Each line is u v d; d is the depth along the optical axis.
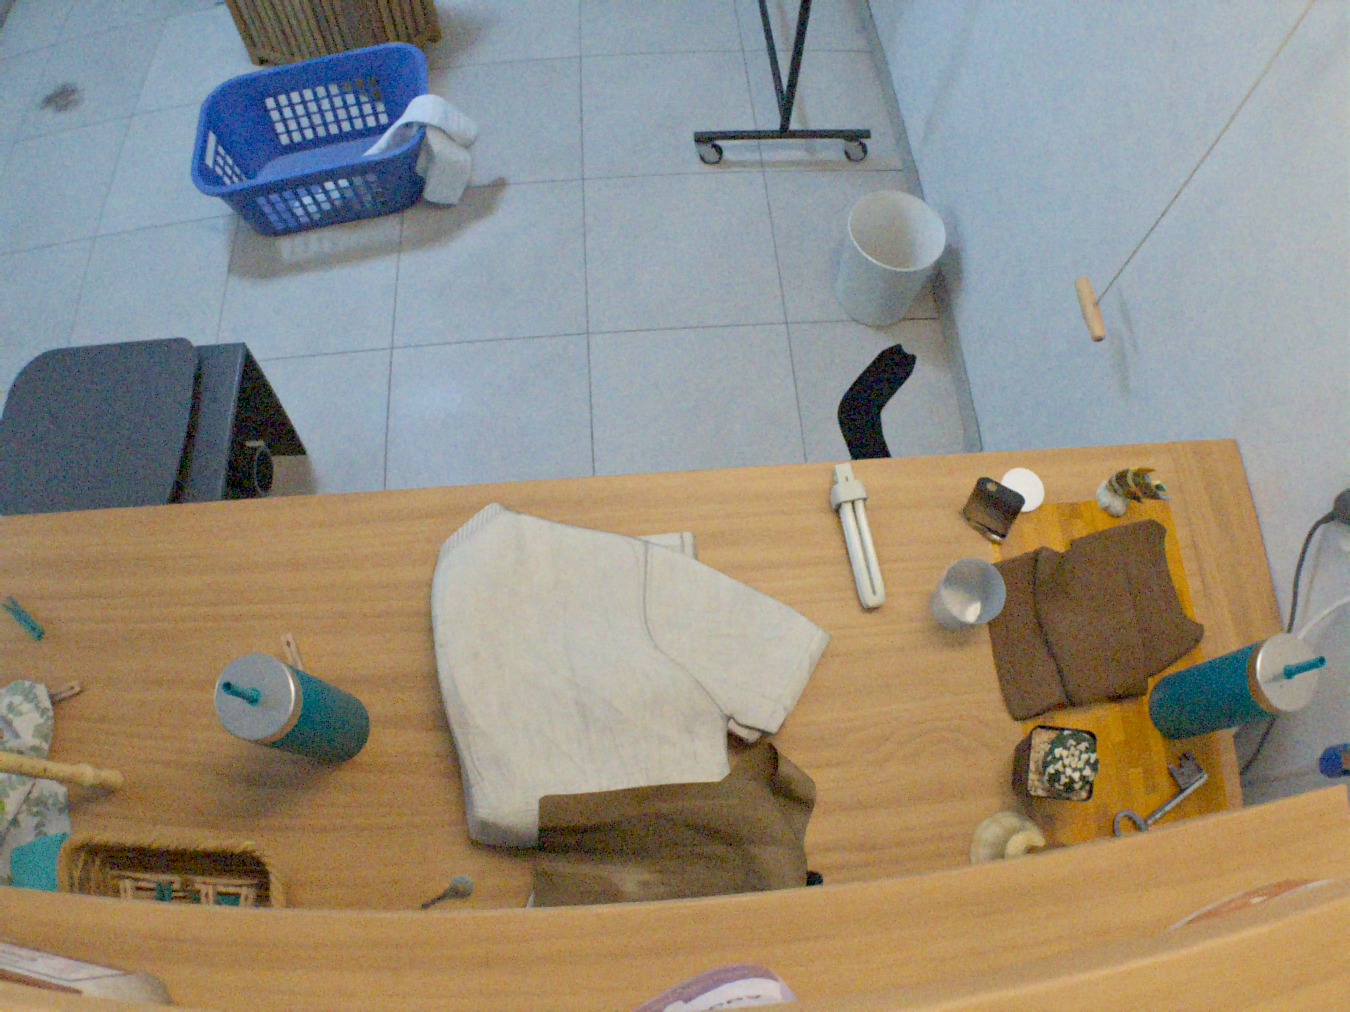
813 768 0.876
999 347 1.778
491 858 0.833
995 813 0.864
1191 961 0.170
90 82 2.338
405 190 2.083
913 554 0.958
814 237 2.177
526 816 0.767
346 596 0.917
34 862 0.778
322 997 0.434
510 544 0.907
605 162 2.236
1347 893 0.176
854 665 0.914
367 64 2.048
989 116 1.691
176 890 0.797
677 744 0.827
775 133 2.159
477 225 2.155
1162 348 1.184
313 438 1.944
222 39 2.394
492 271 2.109
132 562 0.918
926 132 2.070
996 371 1.804
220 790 0.839
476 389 1.999
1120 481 0.943
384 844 0.832
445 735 0.873
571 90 2.323
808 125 2.307
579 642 0.871
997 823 0.848
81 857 0.756
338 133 2.207
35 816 0.808
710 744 0.834
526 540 0.916
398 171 1.993
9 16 2.478
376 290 2.082
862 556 0.928
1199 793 0.872
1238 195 0.965
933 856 0.848
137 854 0.779
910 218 1.974
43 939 0.428
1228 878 0.471
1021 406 1.695
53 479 1.446
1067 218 1.427
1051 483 0.993
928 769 0.879
